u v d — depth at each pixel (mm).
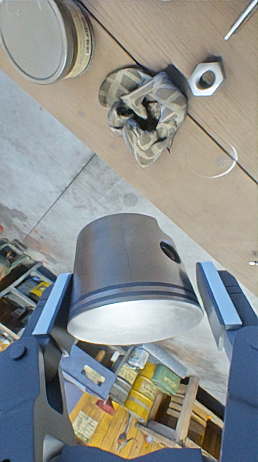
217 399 3364
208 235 379
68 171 1531
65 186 1651
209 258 1489
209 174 307
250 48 210
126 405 2794
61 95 326
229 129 260
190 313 88
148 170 346
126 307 79
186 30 221
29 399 61
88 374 2468
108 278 86
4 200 2204
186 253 1555
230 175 295
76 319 85
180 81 250
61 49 229
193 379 3108
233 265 399
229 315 75
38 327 84
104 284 85
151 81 237
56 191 1738
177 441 2616
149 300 78
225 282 93
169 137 274
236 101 240
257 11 194
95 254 100
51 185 1716
